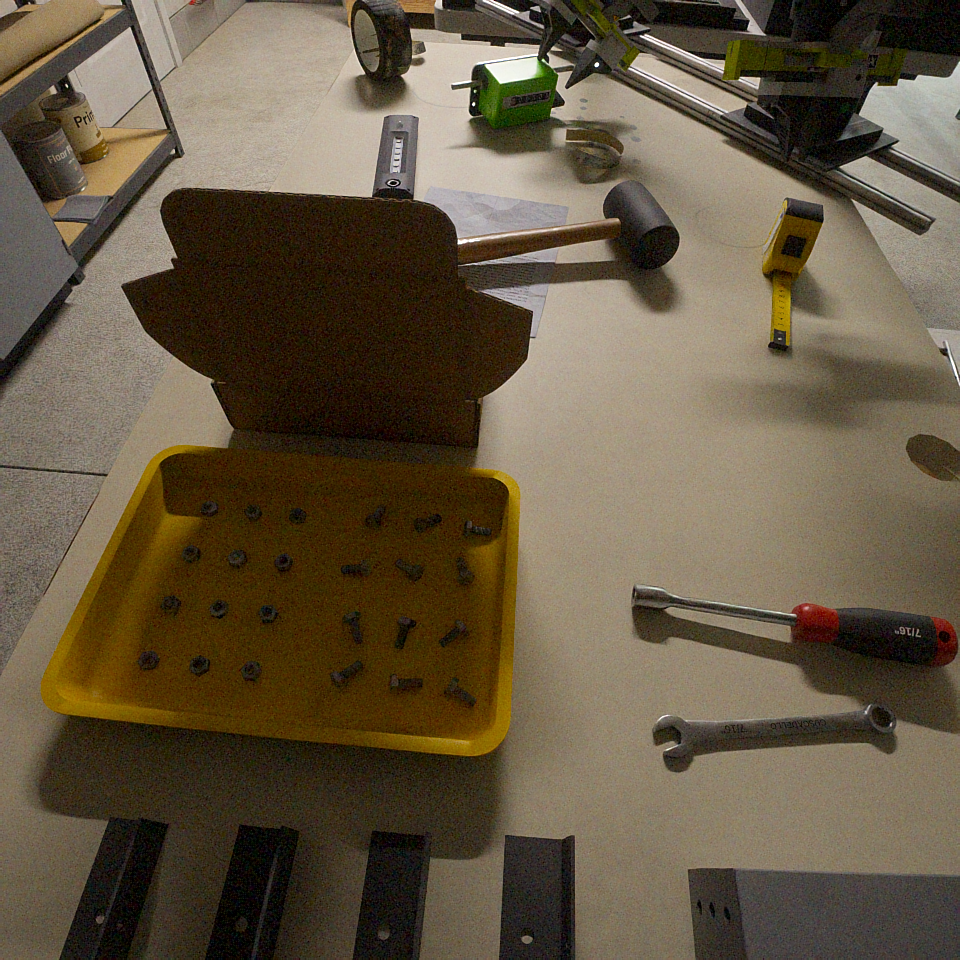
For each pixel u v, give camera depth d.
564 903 0.295
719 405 0.524
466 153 0.787
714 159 0.805
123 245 1.949
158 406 0.501
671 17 1.249
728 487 0.470
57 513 1.324
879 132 0.799
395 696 0.362
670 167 0.785
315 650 0.378
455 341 0.392
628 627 0.398
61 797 0.325
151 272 1.864
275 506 0.441
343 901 0.302
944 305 1.908
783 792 0.340
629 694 0.371
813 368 0.558
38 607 0.391
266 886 0.303
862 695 0.375
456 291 0.359
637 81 0.940
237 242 0.341
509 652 0.355
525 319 0.373
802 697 0.373
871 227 2.180
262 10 3.429
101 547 0.420
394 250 0.339
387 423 0.467
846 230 0.709
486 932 0.297
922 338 0.592
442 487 0.442
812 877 0.240
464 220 0.686
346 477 0.441
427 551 0.423
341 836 0.320
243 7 3.459
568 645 0.389
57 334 1.680
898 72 0.555
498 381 0.419
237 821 0.322
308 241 0.338
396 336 0.392
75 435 1.460
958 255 2.096
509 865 0.313
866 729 0.359
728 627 0.400
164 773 0.335
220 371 0.433
